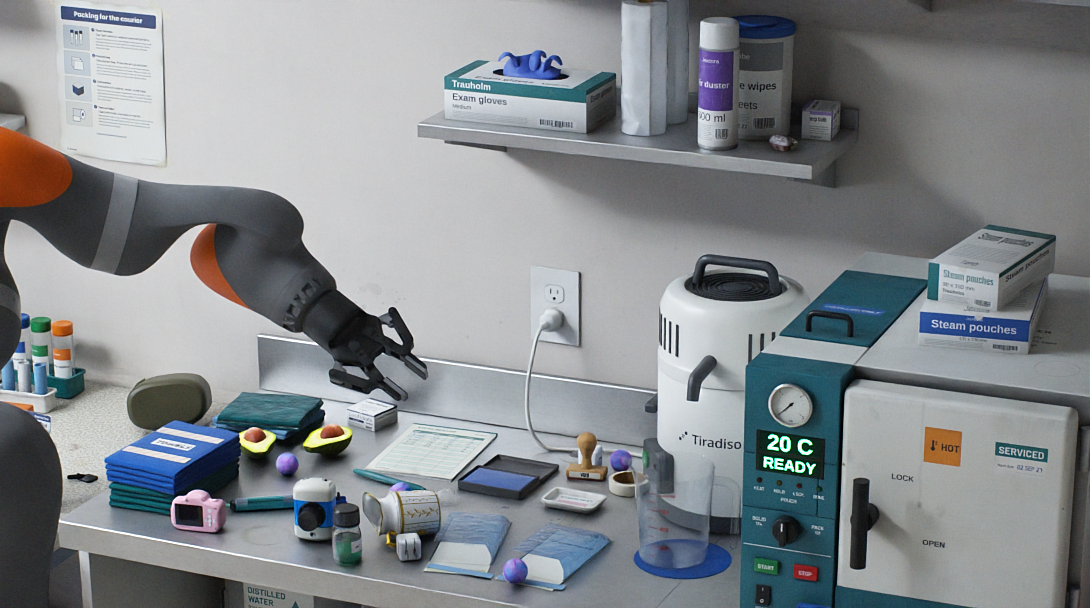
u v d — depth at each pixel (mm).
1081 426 3396
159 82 4451
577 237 4224
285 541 3909
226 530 3948
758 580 3581
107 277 4616
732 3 4003
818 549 3531
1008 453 3380
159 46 4431
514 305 4307
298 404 4346
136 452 4035
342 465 4199
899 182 3980
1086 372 3463
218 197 3528
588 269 4233
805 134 3914
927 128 3937
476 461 4215
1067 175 3871
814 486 3506
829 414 3466
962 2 3858
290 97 4360
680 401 3897
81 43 4492
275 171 4414
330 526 3893
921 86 3921
